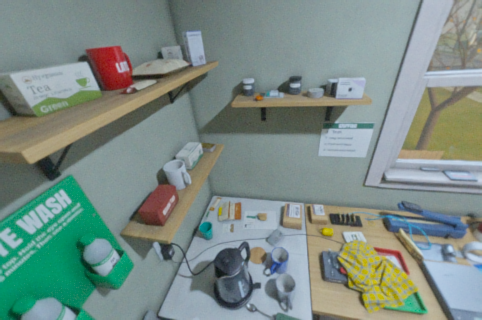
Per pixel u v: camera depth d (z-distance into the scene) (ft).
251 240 3.643
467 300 2.500
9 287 1.266
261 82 3.170
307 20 2.628
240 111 3.506
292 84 2.875
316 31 2.673
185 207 2.385
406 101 2.861
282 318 2.539
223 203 4.449
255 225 3.910
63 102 1.310
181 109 3.297
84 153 1.743
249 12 2.707
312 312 2.717
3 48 1.226
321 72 2.924
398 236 3.463
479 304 2.456
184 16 2.888
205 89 3.417
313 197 4.225
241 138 3.798
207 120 3.735
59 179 1.558
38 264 1.412
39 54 1.403
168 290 3.125
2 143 0.892
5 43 1.234
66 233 1.587
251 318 2.656
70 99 1.344
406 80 2.724
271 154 3.857
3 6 1.219
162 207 2.137
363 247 3.156
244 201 4.494
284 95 2.979
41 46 1.413
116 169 2.078
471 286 2.622
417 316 2.525
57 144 0.923
